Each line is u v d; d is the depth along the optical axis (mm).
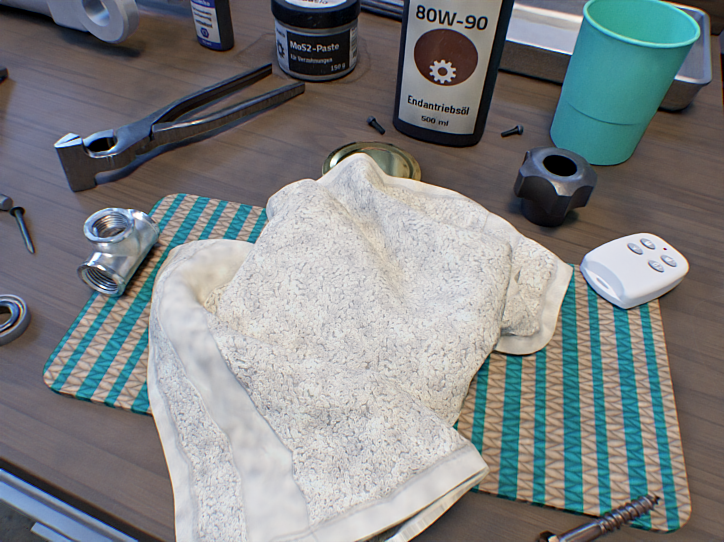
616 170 410
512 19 563
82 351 286
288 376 225
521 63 482
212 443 242
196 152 405
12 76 465
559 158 355
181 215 355
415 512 201
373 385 222
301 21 431
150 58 492
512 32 544
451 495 204
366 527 201
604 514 239
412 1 352
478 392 280
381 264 288
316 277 280
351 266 280
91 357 284
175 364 254
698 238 365
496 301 267
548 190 341
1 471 299
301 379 225
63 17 477
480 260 277
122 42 509
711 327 317
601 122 385
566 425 269
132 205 366
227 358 234
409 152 414
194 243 321
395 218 311
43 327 300
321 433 224
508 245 292
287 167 398
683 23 368
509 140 429
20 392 274
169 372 258
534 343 292
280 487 219
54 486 246
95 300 308
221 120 412
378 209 325
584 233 364
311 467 220
